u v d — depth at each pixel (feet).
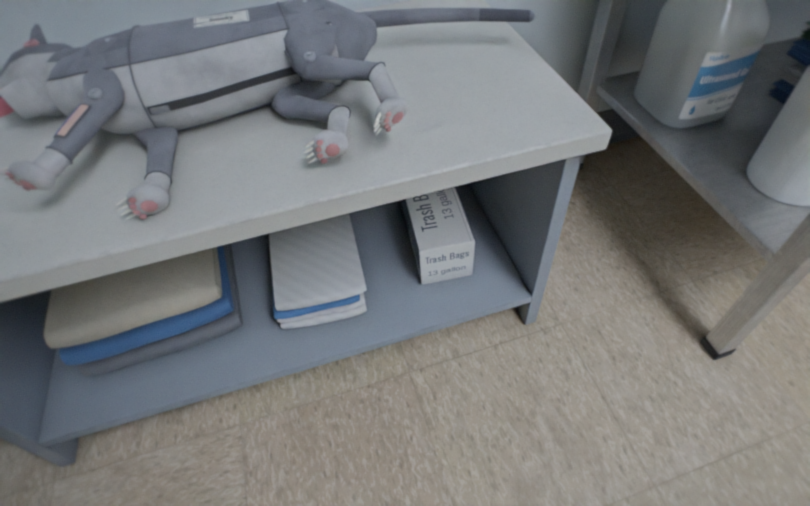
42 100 1.874
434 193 2.846
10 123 2.017
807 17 3.753
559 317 2.997
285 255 2.669
